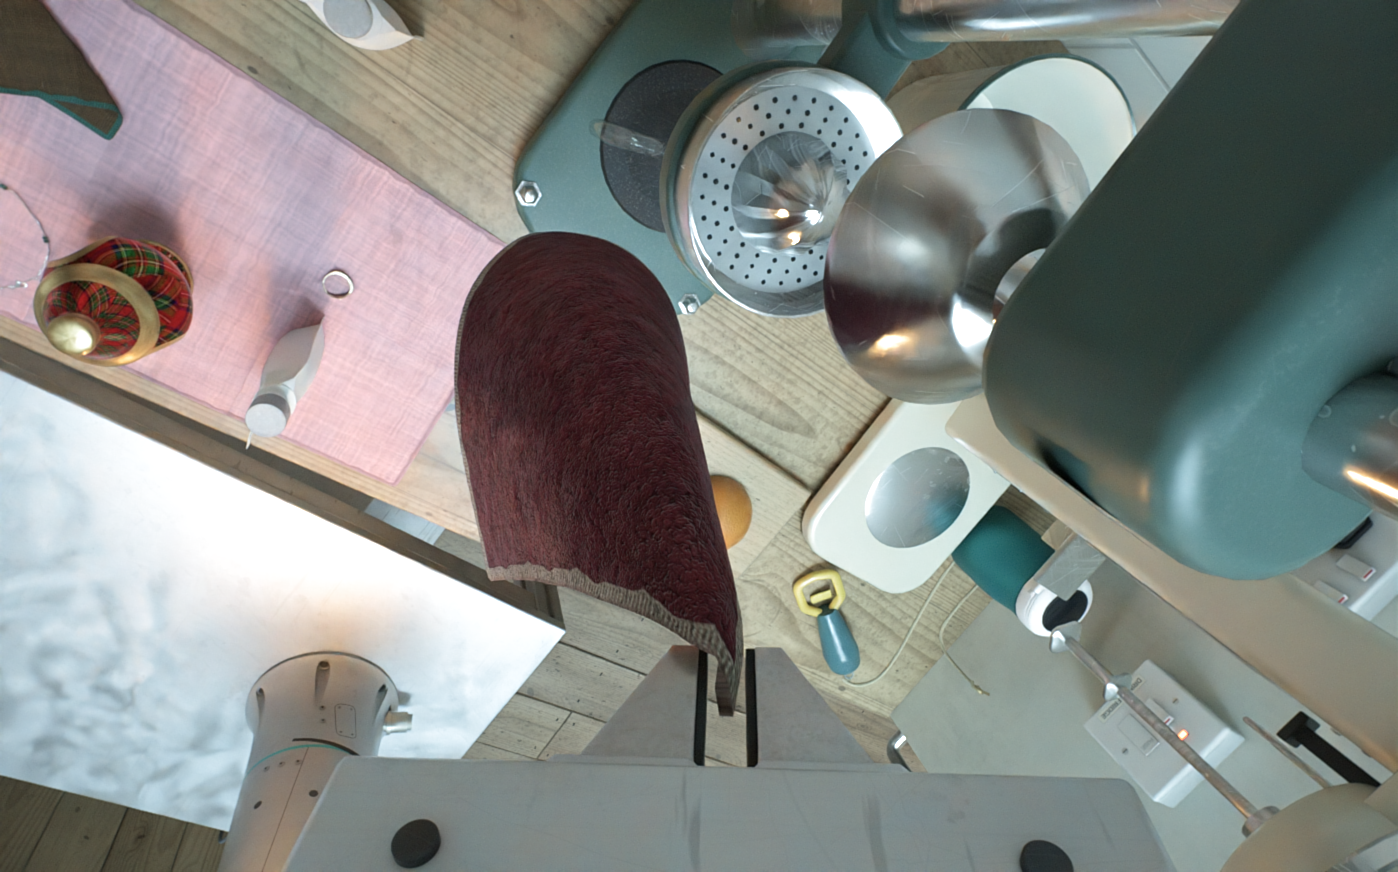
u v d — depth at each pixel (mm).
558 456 229
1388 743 383
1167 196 158
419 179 541
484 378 293
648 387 225
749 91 336
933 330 226
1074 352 161
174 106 485
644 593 179
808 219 345
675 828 103
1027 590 725
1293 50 149
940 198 218
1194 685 690
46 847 1237
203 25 472
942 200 218
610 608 1878
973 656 878
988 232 212
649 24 513
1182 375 139
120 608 782
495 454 279
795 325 669
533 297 290
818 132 370
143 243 470
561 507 221
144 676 822
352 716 827
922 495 750
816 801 106
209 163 503
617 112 528
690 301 595
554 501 226
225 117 495
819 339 681
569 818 105
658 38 518
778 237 363
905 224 222
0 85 456
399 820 105
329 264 548
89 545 747
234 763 900
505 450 269
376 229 546
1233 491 142
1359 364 136
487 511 295
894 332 234
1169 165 160
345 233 542
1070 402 160
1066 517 580
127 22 461
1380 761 386
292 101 501
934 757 860
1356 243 127
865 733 2339
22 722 808
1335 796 385
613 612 1885
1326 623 422
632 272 329
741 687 2113
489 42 516
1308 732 434
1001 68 503
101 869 1263
